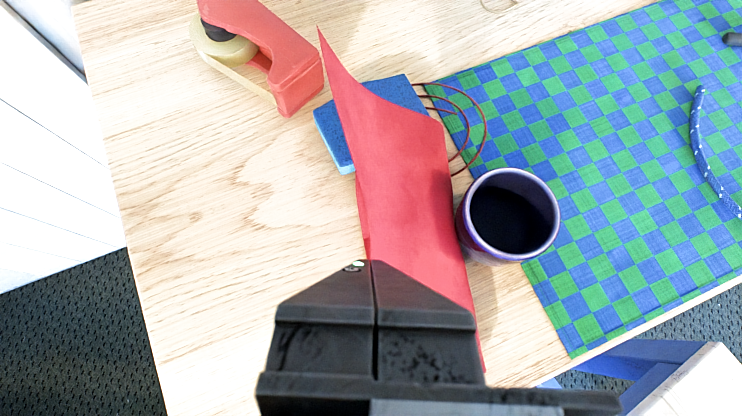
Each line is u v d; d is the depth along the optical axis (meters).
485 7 0.440
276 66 0.342
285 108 0.371
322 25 0.429
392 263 0.273
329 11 0.435
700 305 1.086
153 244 0.349
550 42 0.427
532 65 0.417
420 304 0.105
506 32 0.432
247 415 0.309
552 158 0.384
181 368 0.319
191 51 0.414
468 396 0.081
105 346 1.017
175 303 0.334
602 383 1.018
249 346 0.325
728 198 0.367
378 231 0.262
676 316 1.075
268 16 0.359
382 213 0.274
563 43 0.427
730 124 0.400
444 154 0.342
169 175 0.370
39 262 0.935
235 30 0.358
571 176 0.378
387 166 0.293
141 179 0.368
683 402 0.366
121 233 0.970
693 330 1.064
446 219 0.312
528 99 0.404
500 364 0.325
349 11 0.435
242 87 0.402
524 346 0.330
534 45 0.425
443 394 0.081
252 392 0.314
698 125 0.391
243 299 0.337
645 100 0.407
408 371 0.088
